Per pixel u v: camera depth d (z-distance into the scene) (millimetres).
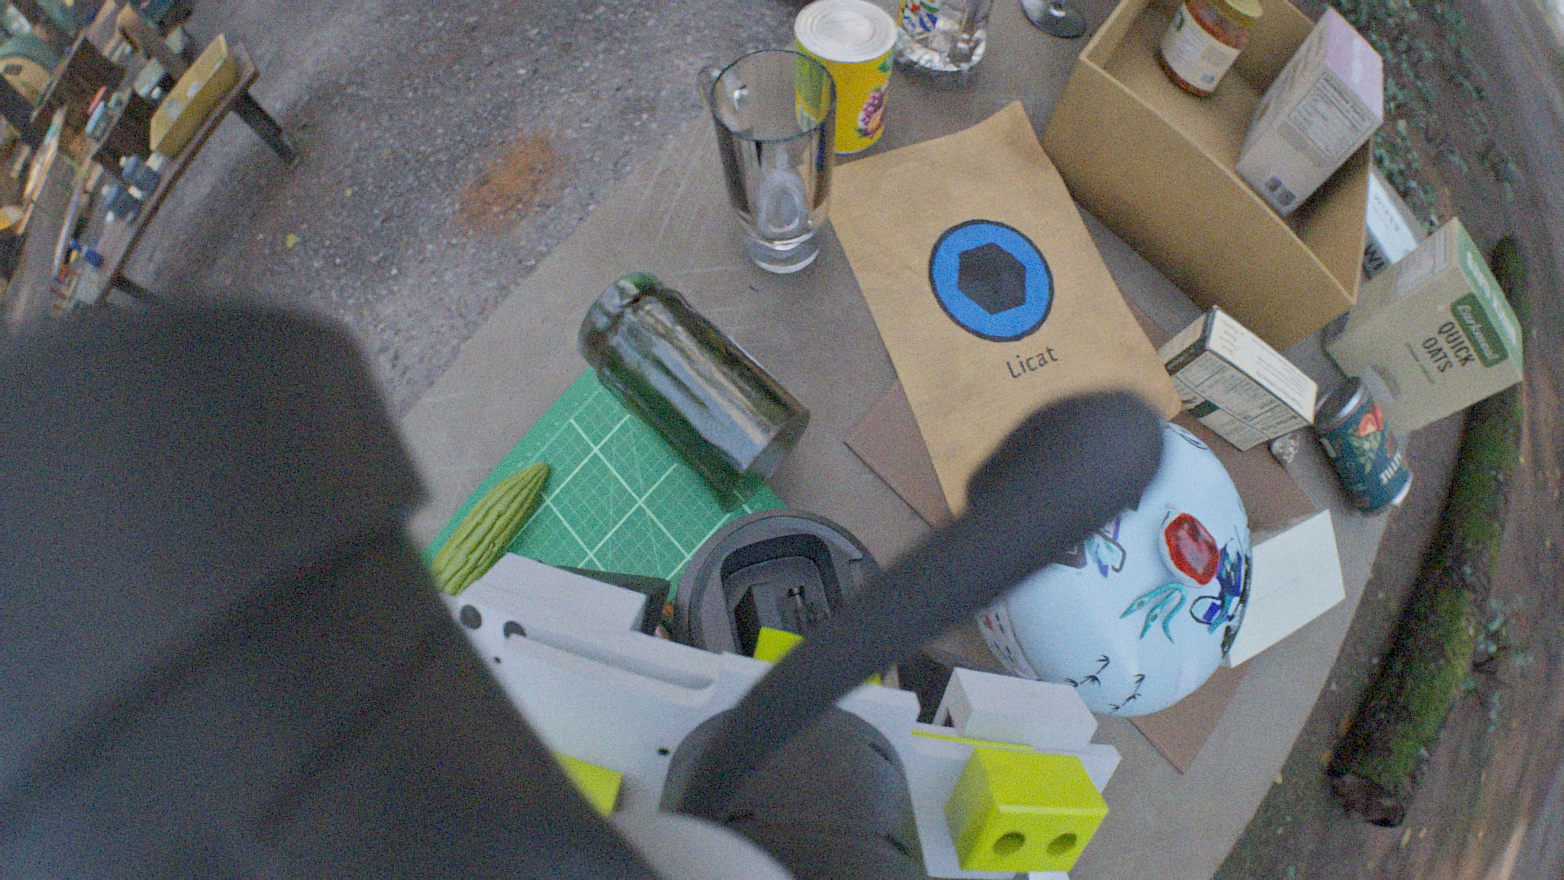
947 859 131
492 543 379
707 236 458
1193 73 453
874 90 408
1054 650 231
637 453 418
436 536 410
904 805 104
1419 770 826
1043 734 146
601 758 125
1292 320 353
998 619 273
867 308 439
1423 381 323
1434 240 273
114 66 2271
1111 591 219
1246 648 297
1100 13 517
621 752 124
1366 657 1177
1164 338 424
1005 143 457
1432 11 2047
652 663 131
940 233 450
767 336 437
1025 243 443
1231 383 340
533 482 398
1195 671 214
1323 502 389
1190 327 365
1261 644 297
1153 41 501
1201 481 228
